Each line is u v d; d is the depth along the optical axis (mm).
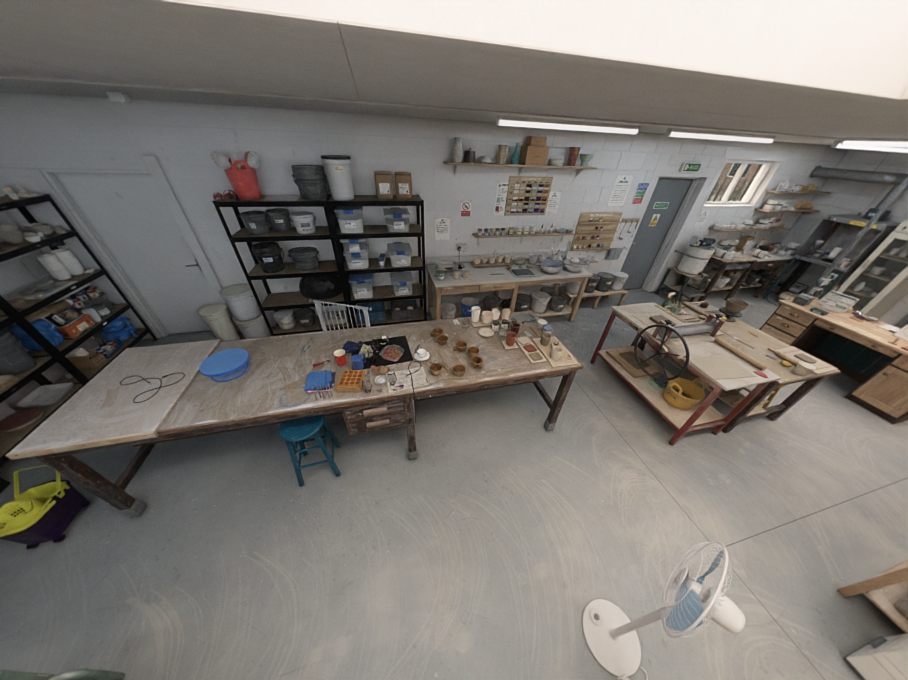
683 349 2647
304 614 1696
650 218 4861
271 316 4043
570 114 2009
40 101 2408
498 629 1679
